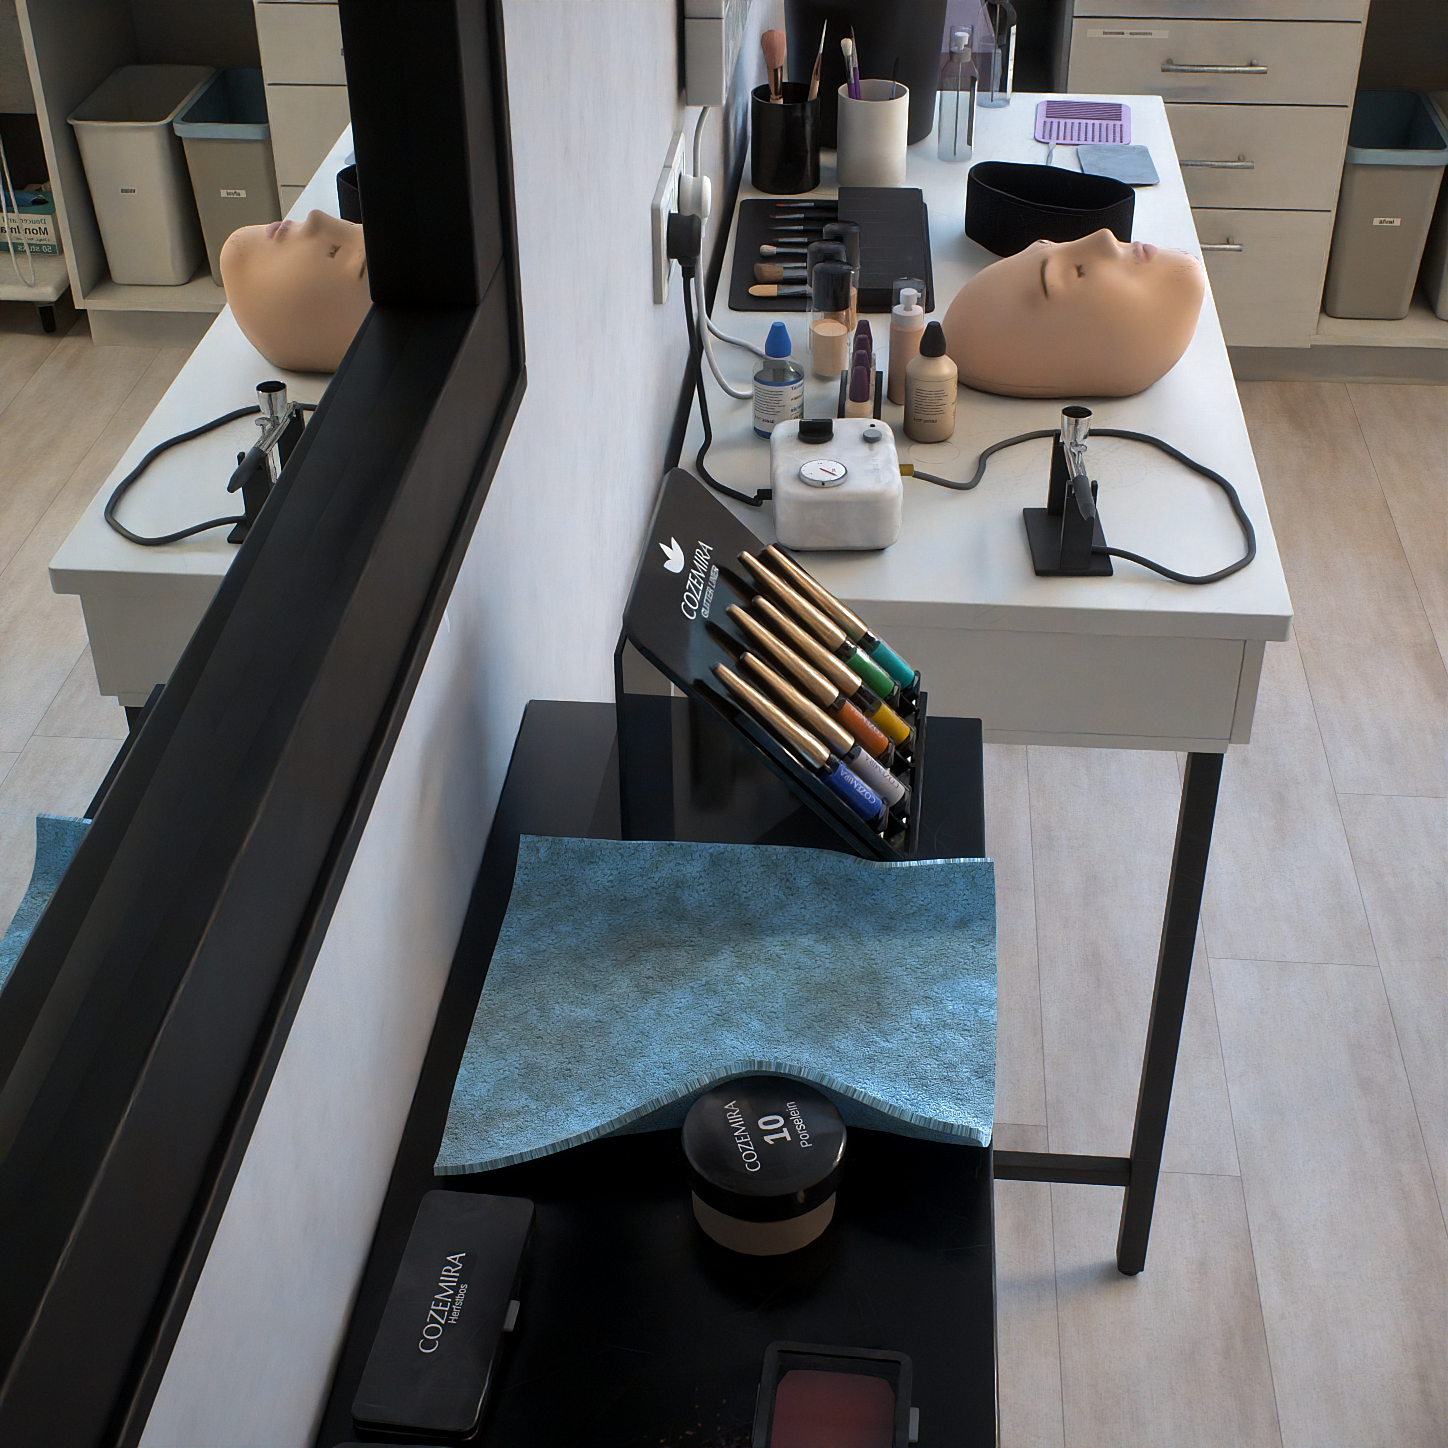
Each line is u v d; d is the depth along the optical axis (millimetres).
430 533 717
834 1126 843
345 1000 794
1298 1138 2180
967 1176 877
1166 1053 1865
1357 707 2822
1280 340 3524
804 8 2321
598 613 1445
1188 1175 2139
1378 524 3226
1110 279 1831
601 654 1469
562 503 1266
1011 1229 2083
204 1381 641
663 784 1092
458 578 969
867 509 1630
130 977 482
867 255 2101
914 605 1605
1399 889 2509
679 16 1790
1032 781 2691
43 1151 438
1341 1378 1934
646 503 1700
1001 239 2132
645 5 1559
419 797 907
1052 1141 2179
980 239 2165
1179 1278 2031
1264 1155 2161
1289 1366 1946
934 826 1072
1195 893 1761
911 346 1842
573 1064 926
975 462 1786
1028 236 2107
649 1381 794
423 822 917
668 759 1110
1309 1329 1980
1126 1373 1941
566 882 1025
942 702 1665
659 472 1785
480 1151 879
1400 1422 1895
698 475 1771
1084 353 1847
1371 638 2962
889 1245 847
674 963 981
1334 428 3489
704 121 1864
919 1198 867
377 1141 856
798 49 2360
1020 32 3751
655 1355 803
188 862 516
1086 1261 2049
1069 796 2665
